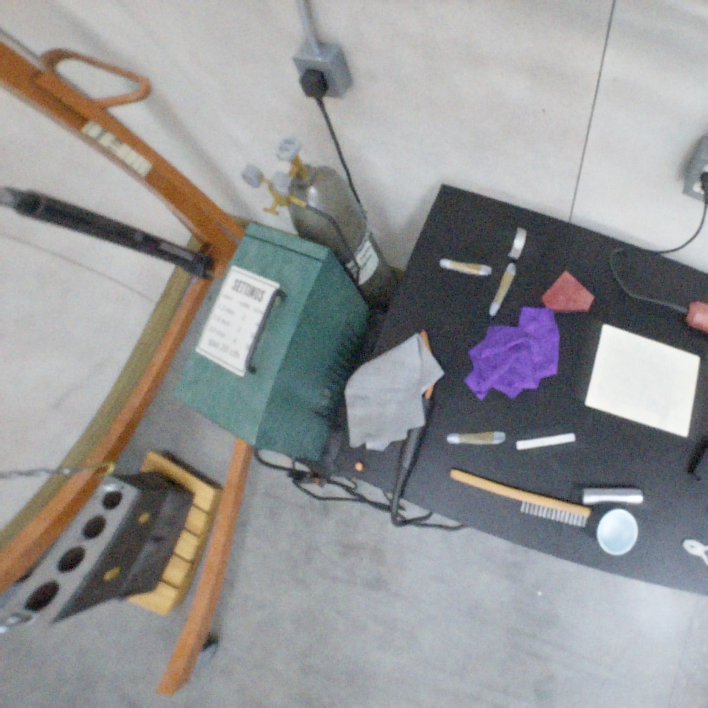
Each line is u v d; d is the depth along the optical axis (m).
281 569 1.513
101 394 1.531
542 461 0.867
